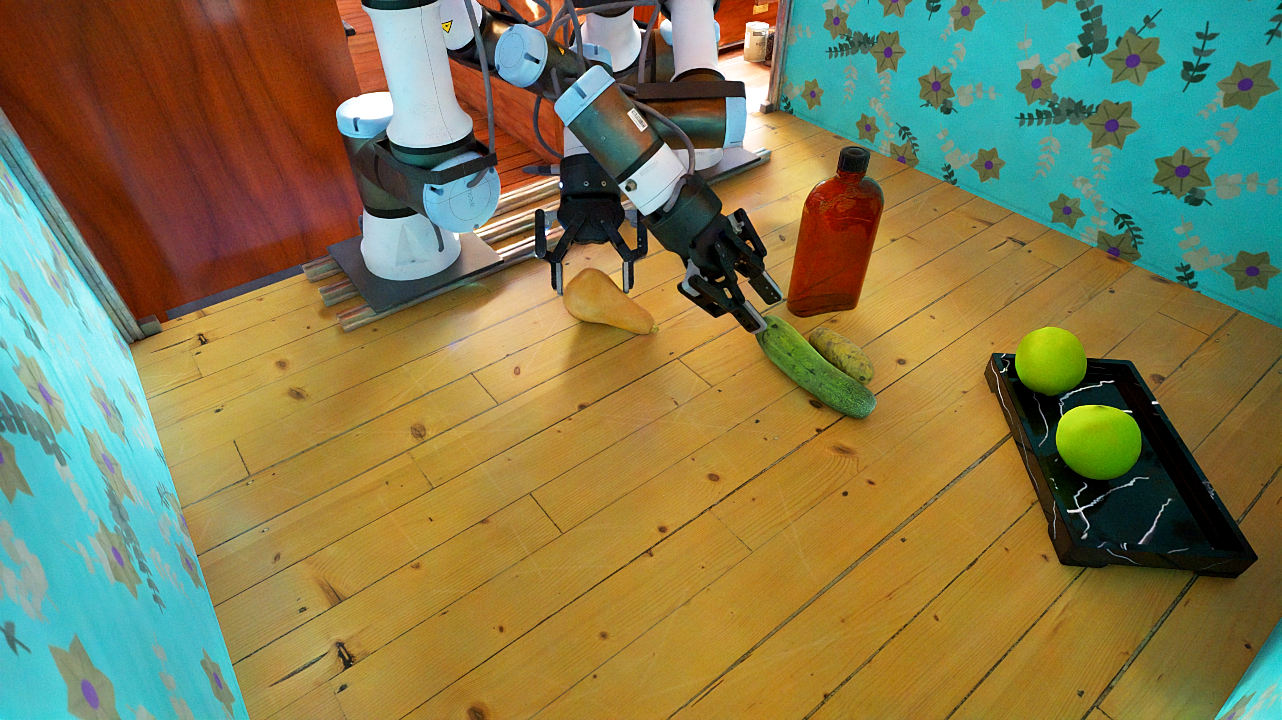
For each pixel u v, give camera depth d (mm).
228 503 671
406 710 527
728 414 752
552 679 543
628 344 839
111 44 1140
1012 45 962
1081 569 610
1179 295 900
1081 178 962
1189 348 824
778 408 757
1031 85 964
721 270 702
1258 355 813
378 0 620
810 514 655
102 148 1210
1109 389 751
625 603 590
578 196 837
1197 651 555
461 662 554
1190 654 553
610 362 815
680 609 585
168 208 1321
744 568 613
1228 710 502
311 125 1391
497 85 3023
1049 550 624
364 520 655
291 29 1280
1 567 277
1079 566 610
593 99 638
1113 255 969
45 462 381
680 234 681
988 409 753
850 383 731
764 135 1266
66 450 425
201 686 450
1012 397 722
